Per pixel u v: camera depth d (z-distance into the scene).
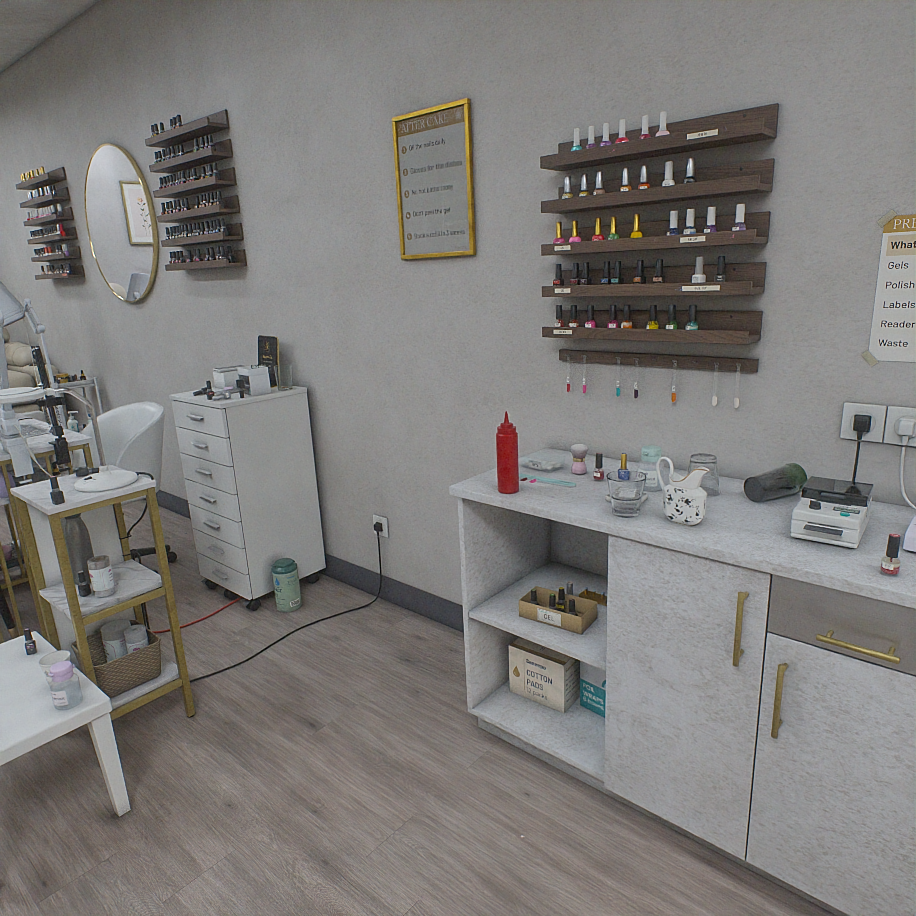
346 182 2.427
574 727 1.877
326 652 2.489
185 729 2.097
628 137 1.698
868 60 1.352
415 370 2.421
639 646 1.506
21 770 1.951
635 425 1.890
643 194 1.619
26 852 1.666
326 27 2.312
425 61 2.071
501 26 1.872
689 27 1.556
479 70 1.952
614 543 1.485
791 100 1.456
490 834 1.655
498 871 1.553
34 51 3.871
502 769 1.868
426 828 1.682
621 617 1.520
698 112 1.586
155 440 2.991
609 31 1.679
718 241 1.530
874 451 1.510
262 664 2.431
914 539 1.242
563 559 2.158
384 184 2.306
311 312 2.741
